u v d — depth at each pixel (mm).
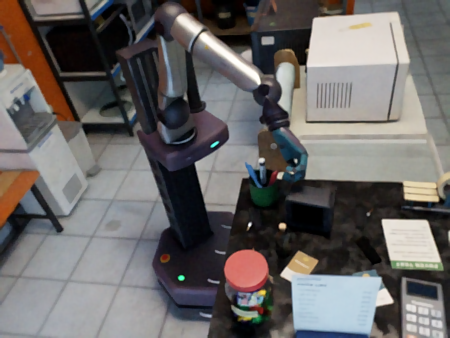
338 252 977
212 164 2861
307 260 971
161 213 2558
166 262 1940
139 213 2588
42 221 2667
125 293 2144
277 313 881
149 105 1448
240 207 1138
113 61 2958
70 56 2945
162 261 1946
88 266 2321
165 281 1868
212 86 3736
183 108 1349
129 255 2336
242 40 4418
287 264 971
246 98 3483
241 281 779
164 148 1412
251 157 2856
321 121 1641
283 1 2326
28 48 2768
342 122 1615
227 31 4051
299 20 2084
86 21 2668
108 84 3771
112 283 2206
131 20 3316
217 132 1447
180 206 1794
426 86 3207
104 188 2832
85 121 3320
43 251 2463
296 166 1028
